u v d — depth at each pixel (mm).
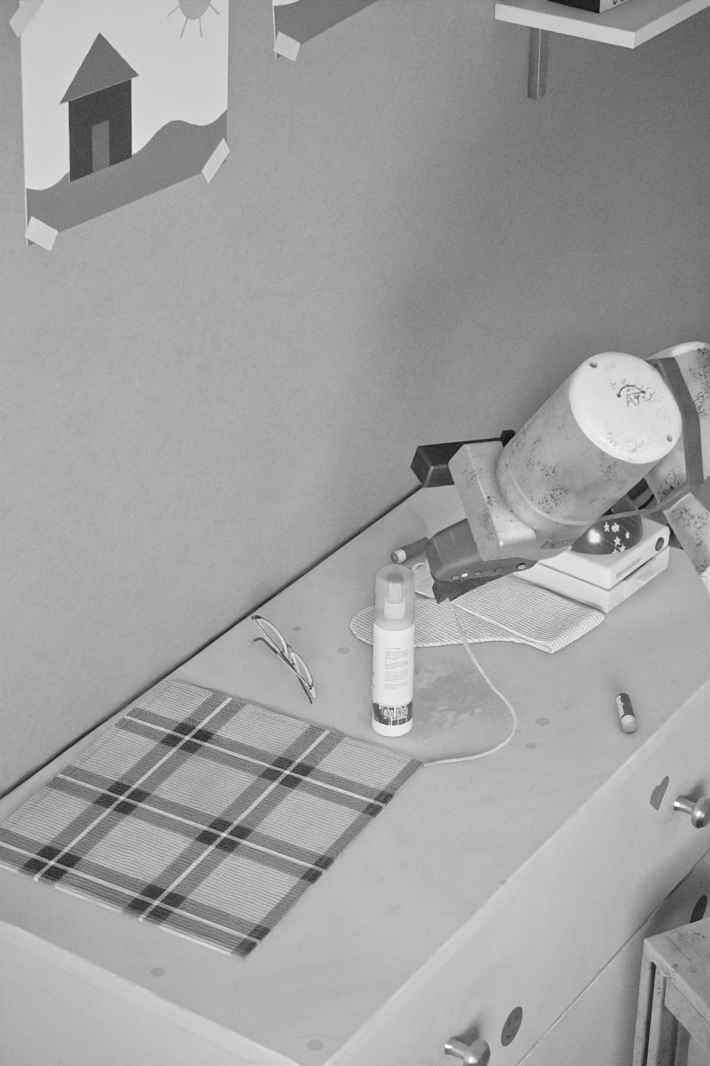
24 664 2176
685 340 3238
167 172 2133
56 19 1944
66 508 2158
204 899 2059
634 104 2889
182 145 2140
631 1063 2563
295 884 2078
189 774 2217
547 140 2728
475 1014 2154
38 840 2130
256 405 2375
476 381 2758
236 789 2197
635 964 2478
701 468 1892
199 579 2383
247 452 2387
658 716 2309
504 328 2777
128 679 2329
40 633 2182
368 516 2637
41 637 2185
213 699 2325
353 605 2482
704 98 3055
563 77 2715
